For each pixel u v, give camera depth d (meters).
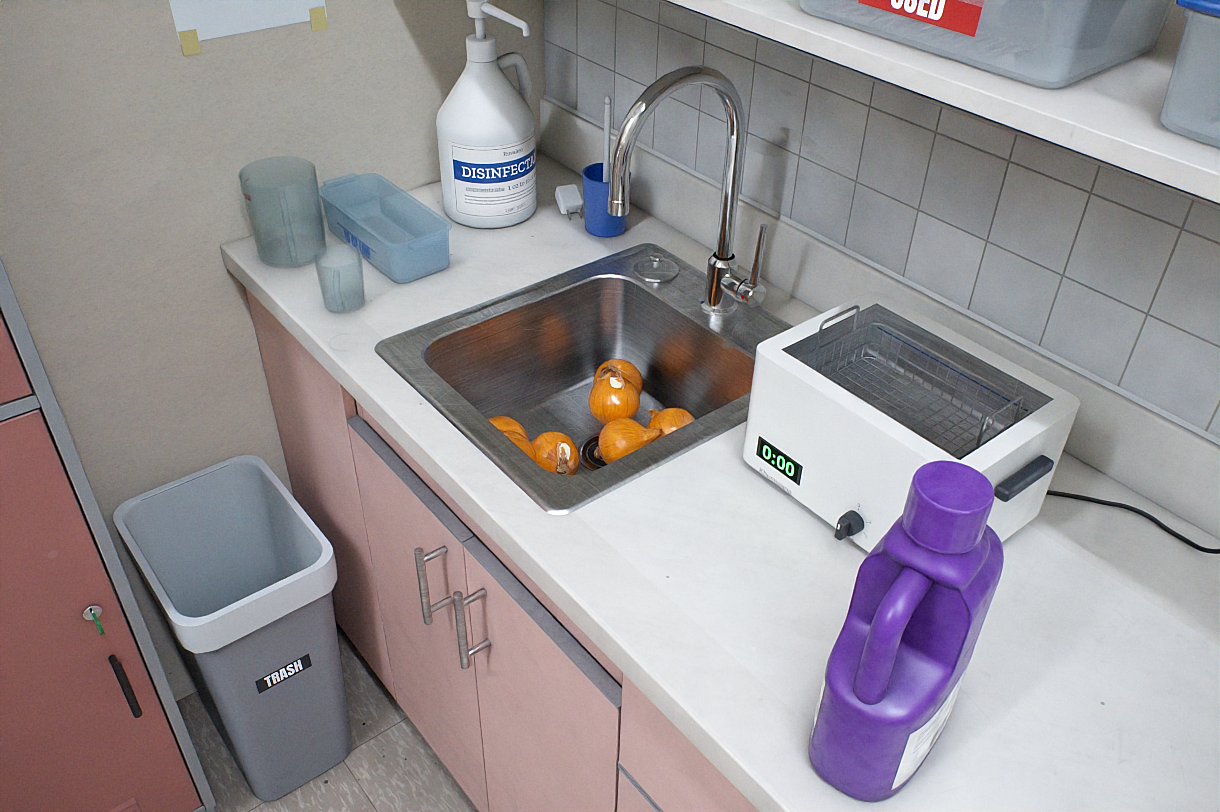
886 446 0.963
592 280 1.492
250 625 1.500
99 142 1.366
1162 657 0.960
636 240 1.590
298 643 1.605
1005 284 1.192
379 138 1.632
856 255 1.355
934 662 0.776
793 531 1.082
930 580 0.734
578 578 1.021
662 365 1.499
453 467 1.150
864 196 1.309
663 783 1.050
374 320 1.388
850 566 1.044
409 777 1.836
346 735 1.828
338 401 1.439
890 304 1.140
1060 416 0.983
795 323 1.410
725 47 1.404
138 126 1.388
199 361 1.623
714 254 1.404
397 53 1.578
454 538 1.272
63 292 1.434
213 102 1.436
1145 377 1.097
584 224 1.629
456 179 1.563
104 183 1.396
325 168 1.597
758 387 1.081
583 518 1.090
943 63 0.782
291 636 1.586
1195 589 1.031
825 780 0.841
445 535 1.294
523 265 1.519
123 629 1.396
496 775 1.517
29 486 1.206
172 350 1.584
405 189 1.710
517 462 1.156
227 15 1.388
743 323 1.402
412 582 1.485
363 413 1.428
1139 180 1.023
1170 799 0.842
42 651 1.331
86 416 1.547
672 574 1.028
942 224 1.230
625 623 0.976
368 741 1.893
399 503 1.394
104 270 1.455
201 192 1.489
